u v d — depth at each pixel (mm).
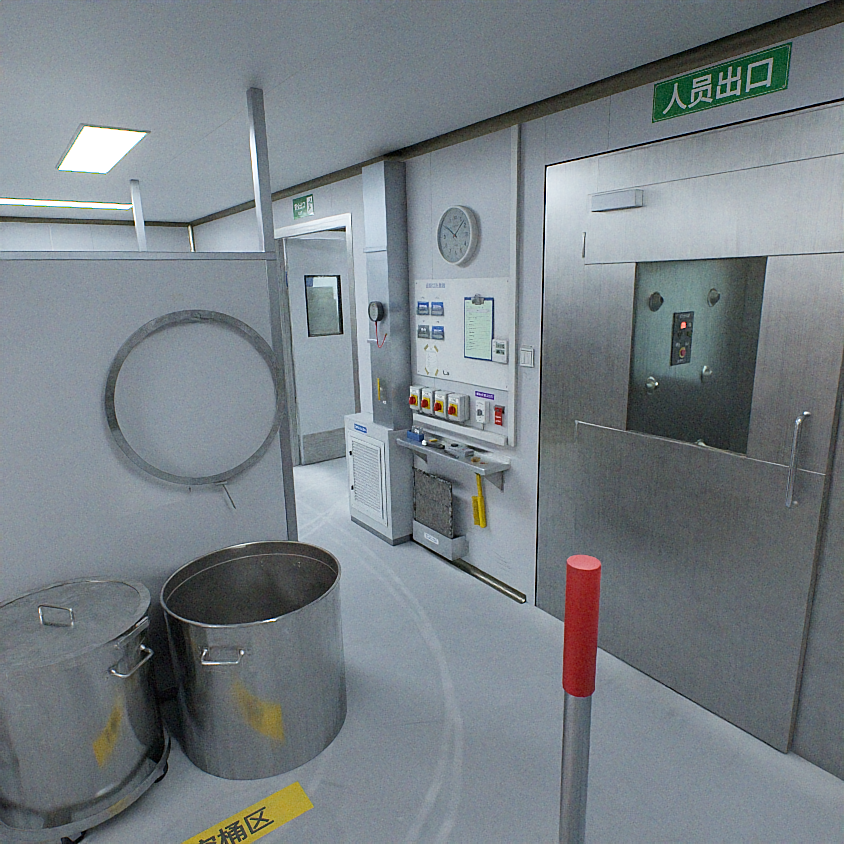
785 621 2022
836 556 1901
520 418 2966
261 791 2012
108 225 6397
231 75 2108
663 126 2138
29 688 1638
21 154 3232
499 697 2433
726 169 1990
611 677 2536
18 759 1686
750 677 2156
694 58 2004
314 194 4349
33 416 2011
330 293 5822
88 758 1746
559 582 2930
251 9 1608
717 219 1998
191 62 1976
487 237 2957
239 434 2443
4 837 1867
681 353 2947
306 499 4731
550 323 2718
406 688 2502
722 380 3253
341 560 3673
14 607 1927
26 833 1725
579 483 2671
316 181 4258
